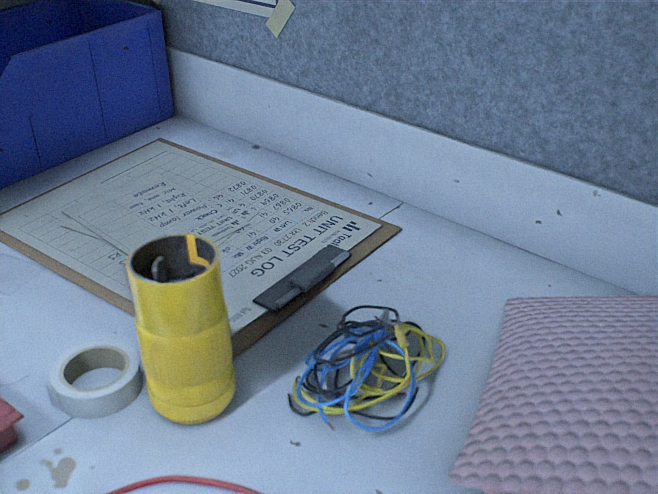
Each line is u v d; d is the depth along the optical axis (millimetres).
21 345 604
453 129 700
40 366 584
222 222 735
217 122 909
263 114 851
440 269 677
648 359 504
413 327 580
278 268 675
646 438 441
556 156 644
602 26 572
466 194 715
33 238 722
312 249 698
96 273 674
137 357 562
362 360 573
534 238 687
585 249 657
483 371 571
